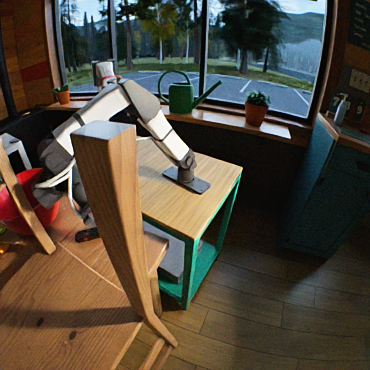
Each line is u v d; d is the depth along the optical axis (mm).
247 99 1072
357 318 804
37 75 1853
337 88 905
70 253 493
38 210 484
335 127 807
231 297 1092
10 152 932
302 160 1270
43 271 433
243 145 1442
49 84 1865
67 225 610
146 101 425
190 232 558
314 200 966
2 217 506
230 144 1484
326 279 1110
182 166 656
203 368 748
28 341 273
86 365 265
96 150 100
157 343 477
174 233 587
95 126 111
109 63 616
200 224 583
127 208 136
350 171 778
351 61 758
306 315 928
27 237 549
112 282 462
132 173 127
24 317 318
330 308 926
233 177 781
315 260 1255
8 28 1421
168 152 622
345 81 852
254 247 1398
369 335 668
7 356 222
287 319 931
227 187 728
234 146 1479
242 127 1132
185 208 638
